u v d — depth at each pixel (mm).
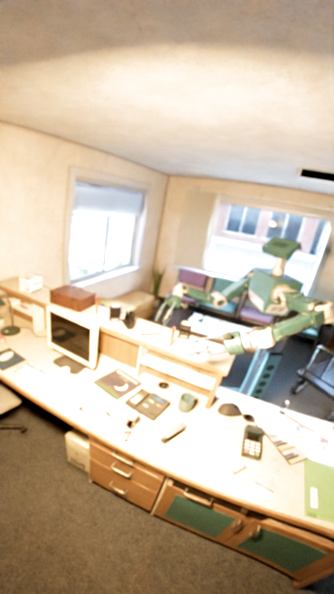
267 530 834
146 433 1108
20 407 1892
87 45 587
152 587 854
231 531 939
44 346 1686
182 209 3910
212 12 404
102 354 1696
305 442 1120
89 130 1662
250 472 950
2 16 444
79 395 1285
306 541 762
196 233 3791
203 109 1065
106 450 1120
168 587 859
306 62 526
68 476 1402
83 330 1368
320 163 1621
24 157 1724
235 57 585
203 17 425
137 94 974
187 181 3742
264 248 1448
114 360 1651
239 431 1181
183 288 1600
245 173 2682
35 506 1163
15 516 1077
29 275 1820
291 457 1010
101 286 3219
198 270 3946
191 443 1089
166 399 1361
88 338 1367
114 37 542
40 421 1798
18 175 1742
